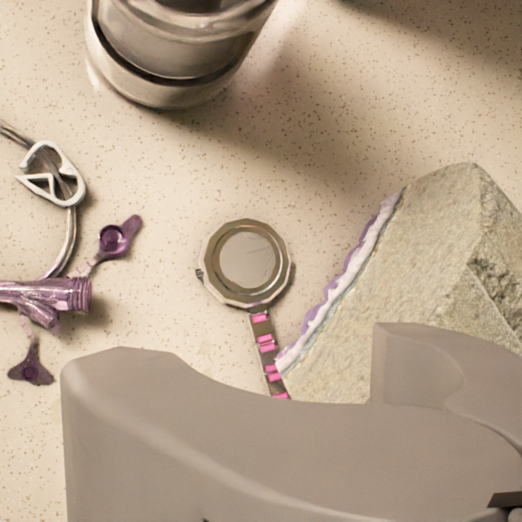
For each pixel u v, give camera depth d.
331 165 0.349
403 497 0.141
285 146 0.346
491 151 0.362
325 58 0.354
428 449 0.157
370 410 0.171
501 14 0.371
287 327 0.337
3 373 0.316
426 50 0.363
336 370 0.295
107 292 0.327
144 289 0.329
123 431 0.169
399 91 0.358
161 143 0.337
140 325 0.327
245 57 0.315
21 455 0.314
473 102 0.363
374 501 0.140
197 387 0.182
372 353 0.254
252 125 0.345
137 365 0.204
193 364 0.329
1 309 0.319
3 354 0.317
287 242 0.341
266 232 0.331
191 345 0.330
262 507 0.143
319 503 0.139
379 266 0.315
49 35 0.335
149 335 0.327
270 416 0.168
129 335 0.326
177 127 0.339
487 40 0.368
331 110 0.352
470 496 0.142
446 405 0.175
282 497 0.141
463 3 0.368
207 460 0.152
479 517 0.136
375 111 0.355
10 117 0.328
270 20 0.352
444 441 0.159
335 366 0.297
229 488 0.147
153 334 0.328
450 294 0.274
